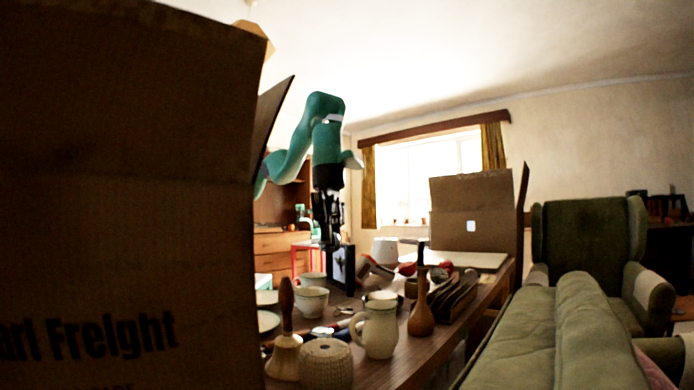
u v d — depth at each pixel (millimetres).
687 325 725
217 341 191
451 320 503
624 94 1906
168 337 161
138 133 157
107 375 117
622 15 1070
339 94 3244
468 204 1411
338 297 742
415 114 3919
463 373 270
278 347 343
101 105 133
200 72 187
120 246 145
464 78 2682
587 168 2304
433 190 1554
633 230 972
